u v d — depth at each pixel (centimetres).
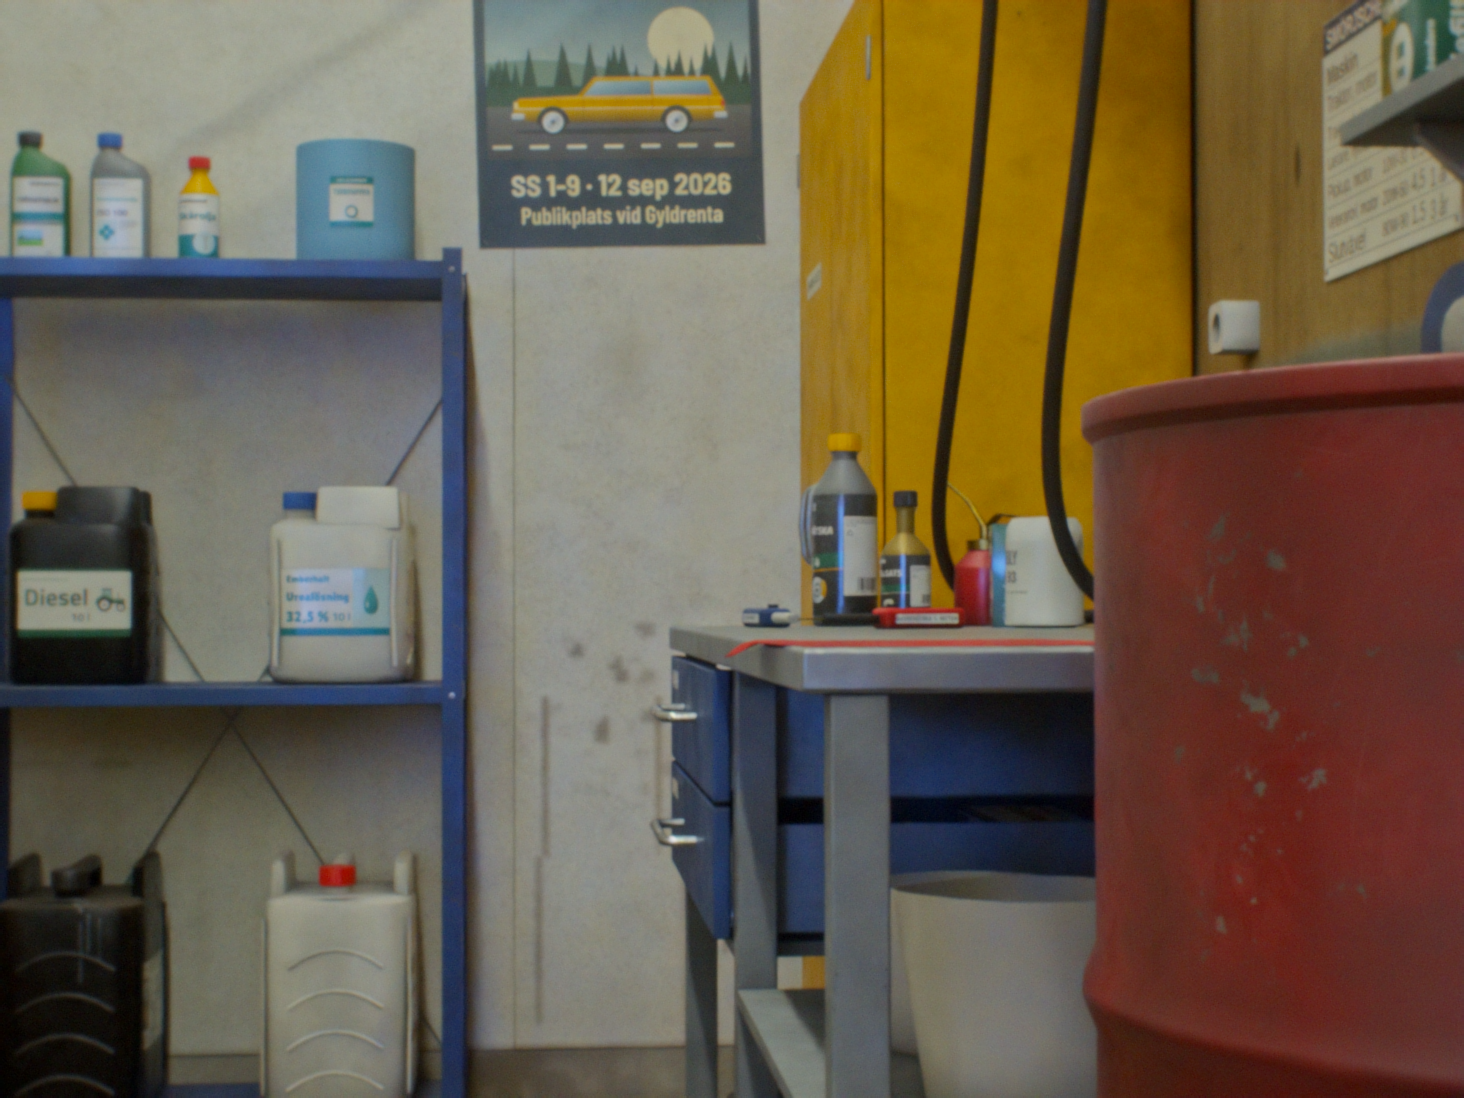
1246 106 317.2
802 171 420.6
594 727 425.5
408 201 404.8
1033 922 177.1
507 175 426.4
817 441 398.5
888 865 163.4
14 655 391.1
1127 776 115.8
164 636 419.3
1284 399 104.1
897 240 336.1
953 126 337.2
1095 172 338.8
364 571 396.3
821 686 162.8
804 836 244.2
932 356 336.2
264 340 422.0
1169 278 339.4
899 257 336.1
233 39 422.8
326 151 399.1
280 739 420.6
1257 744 105.8
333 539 396.3
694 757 270.9
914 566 299.8
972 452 336.3
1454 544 99.1
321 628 395.8
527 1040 423.1
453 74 426.1
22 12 419.7
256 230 422.4
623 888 425.3
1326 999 102.6
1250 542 106.3
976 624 311.0
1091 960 123.0
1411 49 219.7
